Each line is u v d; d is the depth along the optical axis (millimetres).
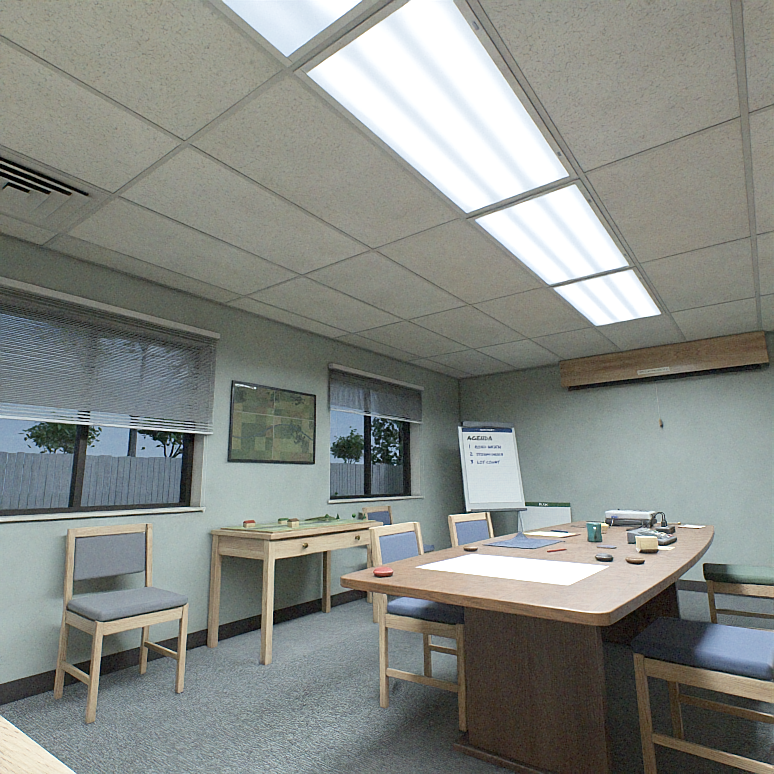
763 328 4665
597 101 1841
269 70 1686
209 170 2220
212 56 1628
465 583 1671
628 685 2660
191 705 2480
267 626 3060
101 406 3036
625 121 1946
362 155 2131
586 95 1812
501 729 1960
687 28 1547
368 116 1893
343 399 4816
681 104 1861
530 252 3037
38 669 2648
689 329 4668
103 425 3017
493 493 5445
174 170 2217
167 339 3585
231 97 1802
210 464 3615
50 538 2766
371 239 2868
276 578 3957
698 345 5008
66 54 1614
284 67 1670
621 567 1941
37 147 2057
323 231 2770
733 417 4871
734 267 3306
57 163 2160
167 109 1856
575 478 5677
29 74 1691
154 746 2095
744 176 2311
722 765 1909
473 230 2779
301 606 4119
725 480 4835
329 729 2223
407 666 2970
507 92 1784
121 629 2456
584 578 1733
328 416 4663
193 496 3576
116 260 3098
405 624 2424
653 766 1775
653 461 5230
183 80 1724
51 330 2872
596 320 4349
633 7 1476
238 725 2269
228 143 2046
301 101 1825
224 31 1539
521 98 1809
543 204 2510
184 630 2686
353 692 2611
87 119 1902
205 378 3624
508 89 1770
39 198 2384
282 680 2781
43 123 1921
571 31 1552
